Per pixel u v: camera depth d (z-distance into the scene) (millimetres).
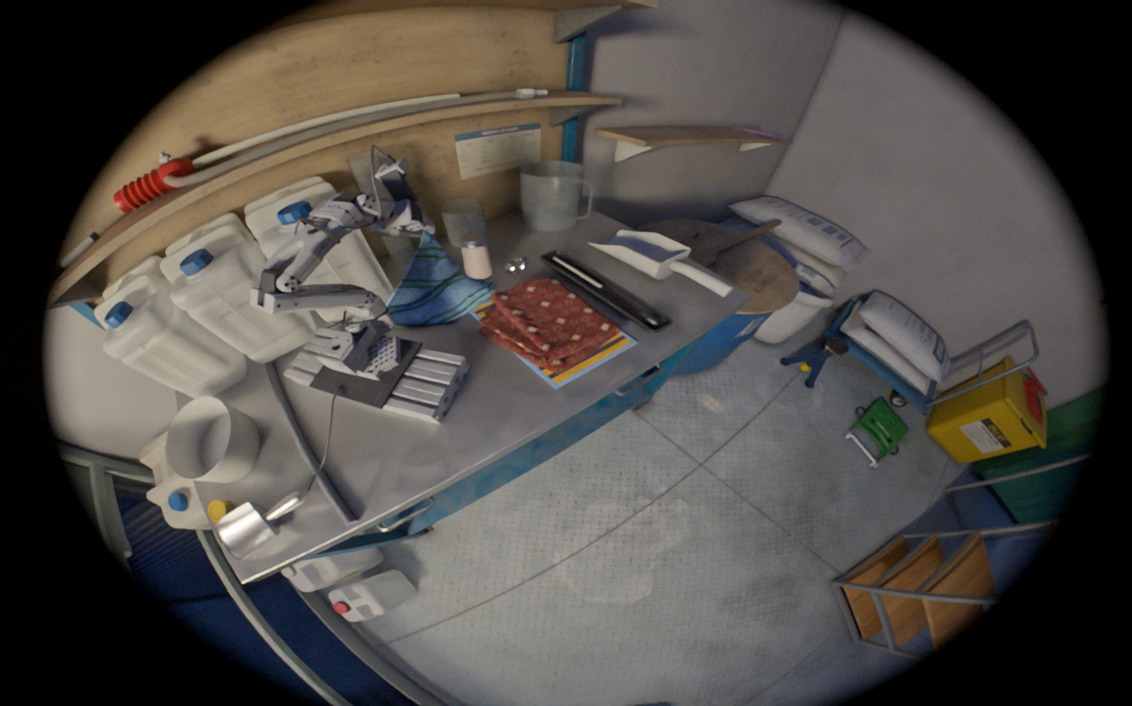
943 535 715
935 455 1218
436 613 786
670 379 1450
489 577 905
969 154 626
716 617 813
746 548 996
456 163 563
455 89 400
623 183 964
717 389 1431
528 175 701
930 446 1254
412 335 533
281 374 466
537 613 826
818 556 953
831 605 790
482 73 391
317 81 251
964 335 1190
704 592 887
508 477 973
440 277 542
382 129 303
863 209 1276
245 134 256
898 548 875
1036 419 735
